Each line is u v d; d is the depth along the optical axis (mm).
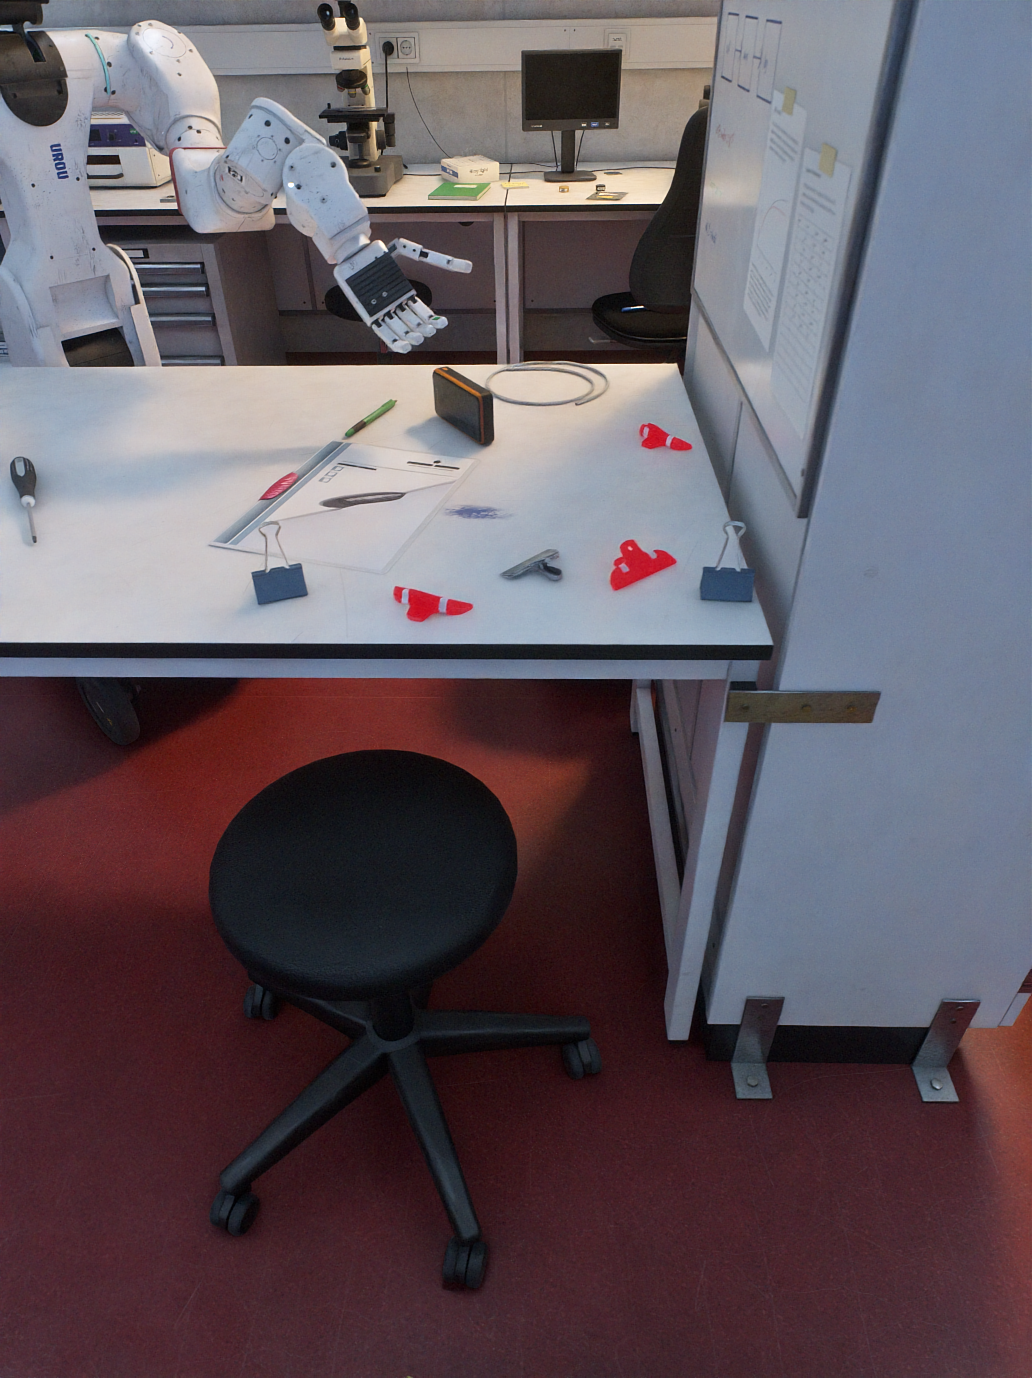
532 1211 1165
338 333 3523
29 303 1513
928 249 644
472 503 1100
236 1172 1121
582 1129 1247
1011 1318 1065
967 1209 1160
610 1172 1202
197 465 1198
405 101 3044
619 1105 1273
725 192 1141
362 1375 1030
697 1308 1078
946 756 941
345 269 1203
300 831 1020
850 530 783
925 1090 1279
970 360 691
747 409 1000
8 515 1092
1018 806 983
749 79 1011
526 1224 1153
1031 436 727
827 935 1131
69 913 1551
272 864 981
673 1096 1282
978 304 666
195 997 1418
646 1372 1029
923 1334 1054
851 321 694
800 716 909
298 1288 1100
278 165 1163
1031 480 750
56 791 1786
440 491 1125
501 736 1897
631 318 2654
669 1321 1068
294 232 3235
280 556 1003
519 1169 1206
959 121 596
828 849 1033
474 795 1061
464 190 2675
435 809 1043
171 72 1425
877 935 1128
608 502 1097
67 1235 1150
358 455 1211
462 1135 1243
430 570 976
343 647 874
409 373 1468
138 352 1682
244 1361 1043
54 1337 1064
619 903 1551
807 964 1169
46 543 1036
